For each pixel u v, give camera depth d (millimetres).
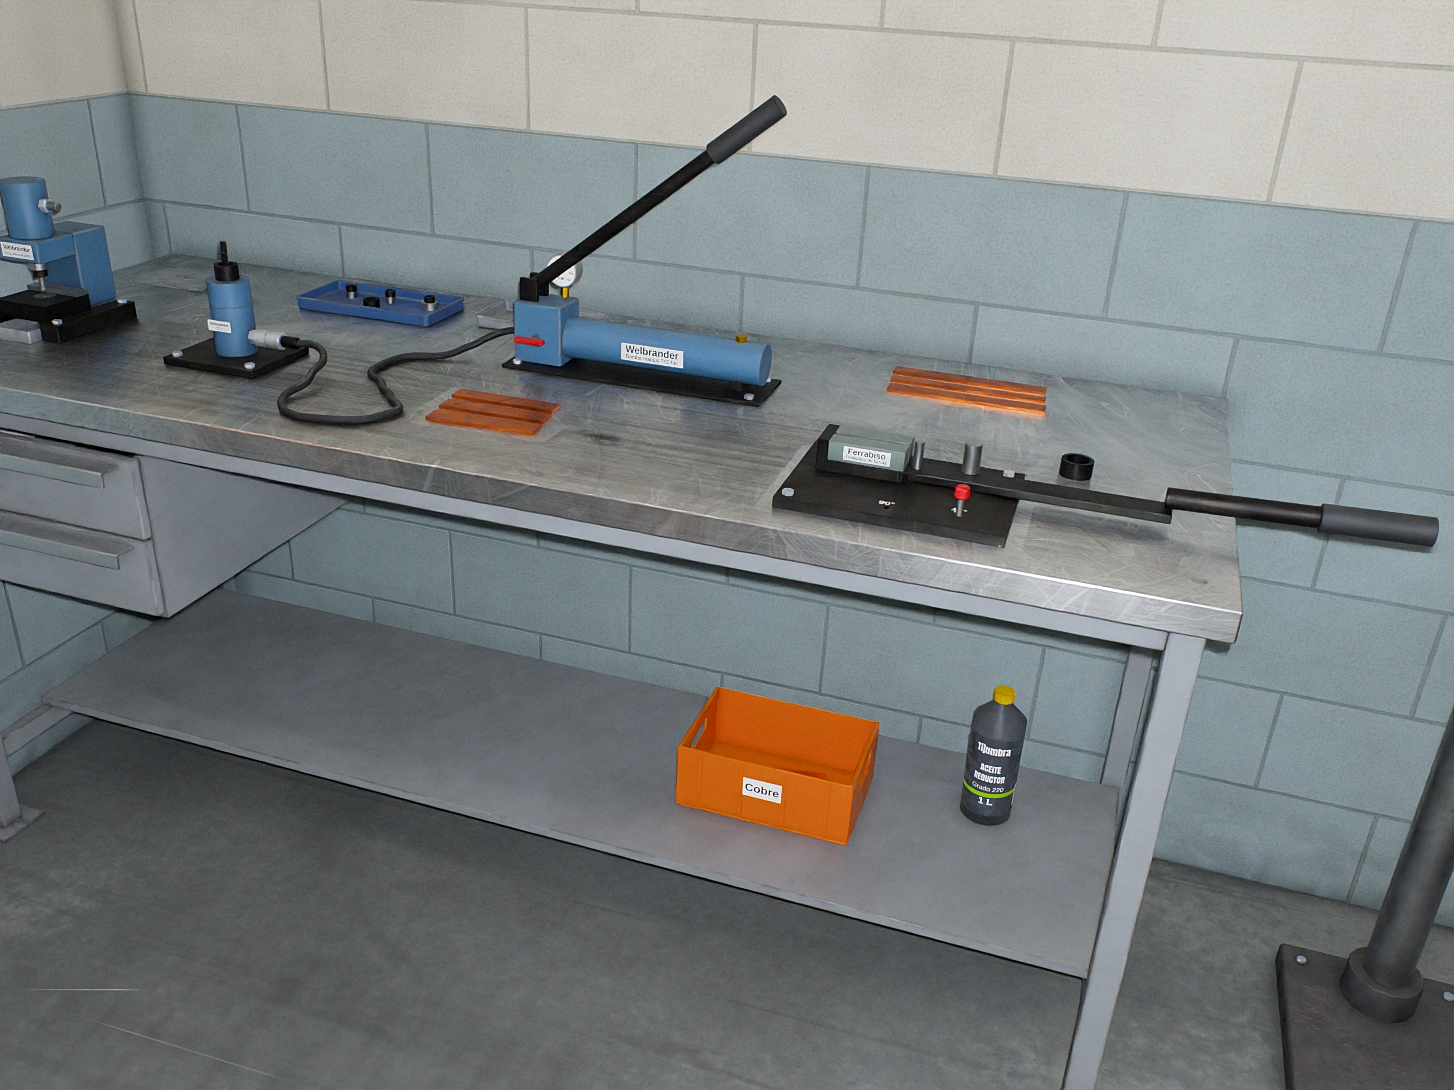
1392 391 1893
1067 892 1983
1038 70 1870
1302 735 2162
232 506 2031
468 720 2337
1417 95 1730
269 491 2116
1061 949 1869
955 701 2356
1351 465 1956
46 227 1956
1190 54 1798
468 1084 1833
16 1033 1880
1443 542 1958
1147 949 2141
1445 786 1798
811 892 1957
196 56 2317
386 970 2024
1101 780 2248
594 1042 1912
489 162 2215
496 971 2032
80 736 2555
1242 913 2232
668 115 2078
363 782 2164
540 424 1730
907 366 2054
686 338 1887
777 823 2086
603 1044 1909
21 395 1777
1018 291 2011
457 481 1594
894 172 1998
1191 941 2163
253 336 1899
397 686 2430
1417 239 1801
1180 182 1870
